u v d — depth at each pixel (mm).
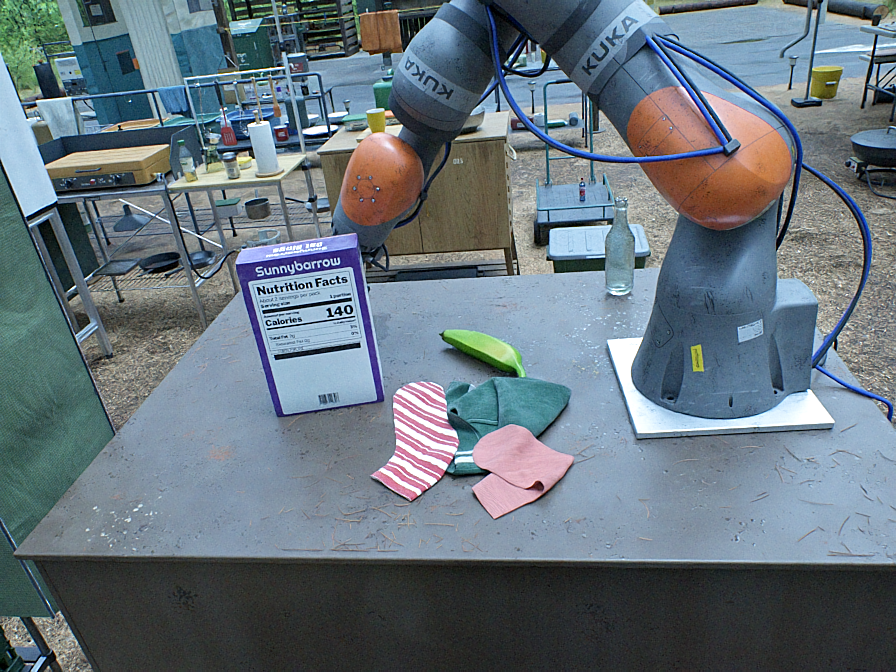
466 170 3112
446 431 1056
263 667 1027
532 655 940
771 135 849
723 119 838
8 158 2929
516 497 930
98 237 4048
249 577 930
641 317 1338
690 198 868
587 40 899
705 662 905
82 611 1012
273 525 939
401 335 1384
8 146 2932
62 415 1202
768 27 12053
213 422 1181
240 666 1032
